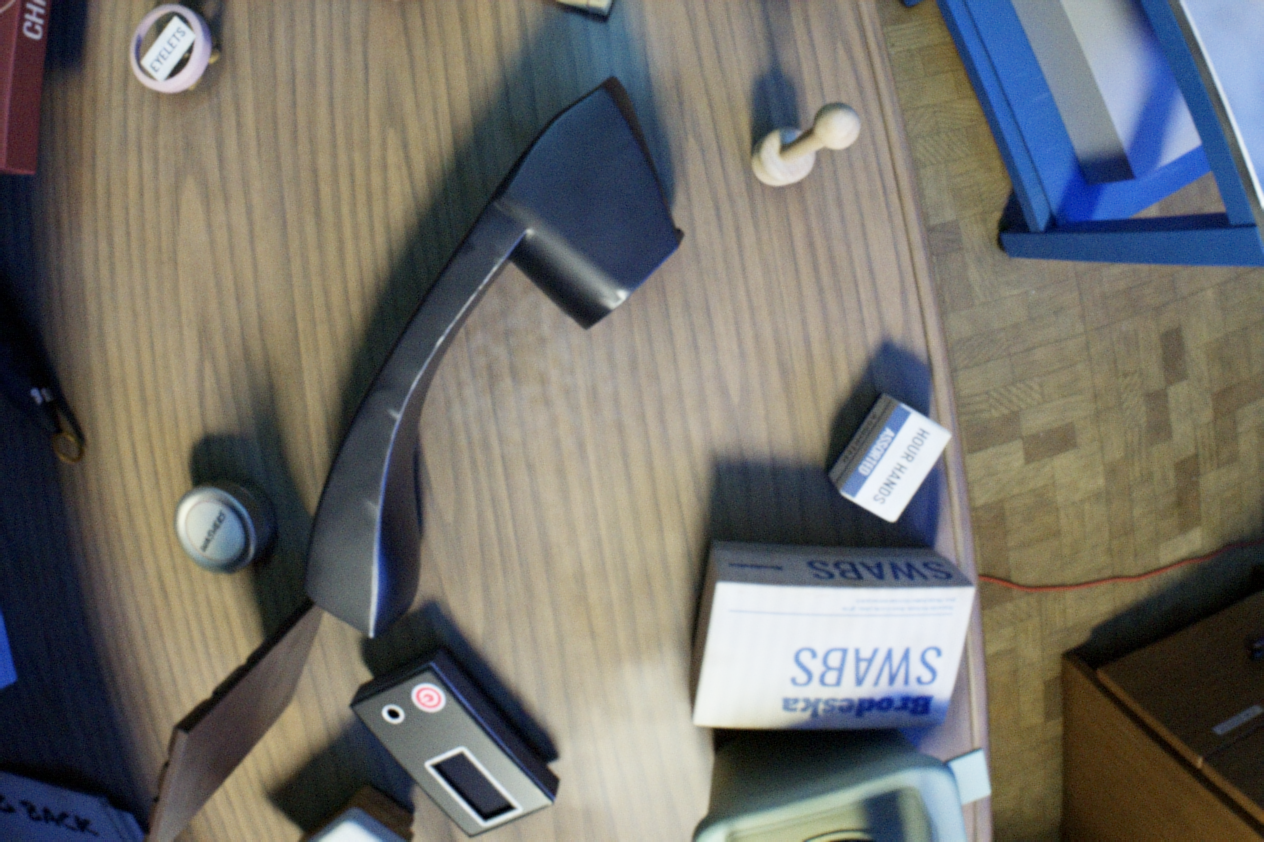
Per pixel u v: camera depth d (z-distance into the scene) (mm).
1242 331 841
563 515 265
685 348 282
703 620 230
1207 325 850
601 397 278
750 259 289
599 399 278
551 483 269
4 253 304
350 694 245
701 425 273
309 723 240
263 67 322
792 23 314
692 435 272
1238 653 560
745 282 287
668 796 226
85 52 329
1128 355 852
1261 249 441
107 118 320
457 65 317
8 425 281
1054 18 763
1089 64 721
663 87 310
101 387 286
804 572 228
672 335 283
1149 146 692
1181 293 867
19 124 261
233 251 301
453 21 323
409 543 239
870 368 274
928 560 236
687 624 250
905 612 211
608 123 255
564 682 245
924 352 274
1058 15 754
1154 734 511
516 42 319
